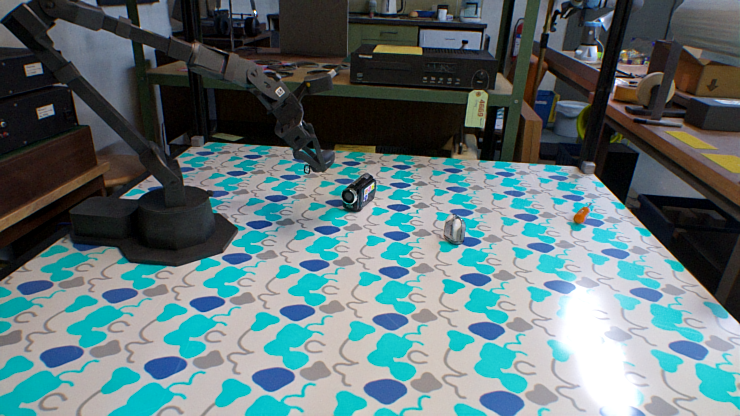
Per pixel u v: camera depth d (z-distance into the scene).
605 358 0.667
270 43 3.260
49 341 0.658
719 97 1.690
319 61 1.970
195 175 1.239
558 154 3.095
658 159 1.427
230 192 1.147
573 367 0.648
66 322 0.695
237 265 0.852
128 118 2.500
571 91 5.037
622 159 2.515
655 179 3.471
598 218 1.087
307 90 0.879
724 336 0.720
